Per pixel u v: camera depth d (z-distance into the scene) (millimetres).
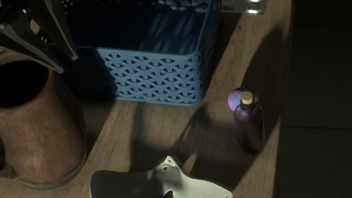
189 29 1219
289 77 2317
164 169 1066
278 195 1725
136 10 1262
